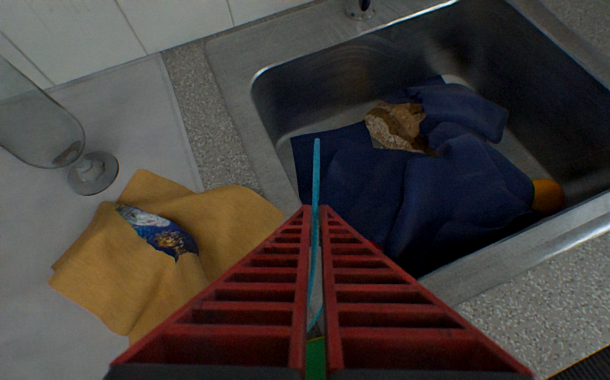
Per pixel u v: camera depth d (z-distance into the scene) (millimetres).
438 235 462
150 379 65
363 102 677
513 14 548
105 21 470
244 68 512
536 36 526
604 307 340
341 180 580
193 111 483
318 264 373
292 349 72
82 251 343
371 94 666
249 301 98
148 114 484
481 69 647
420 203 514
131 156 453
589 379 1058
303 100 602
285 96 576
